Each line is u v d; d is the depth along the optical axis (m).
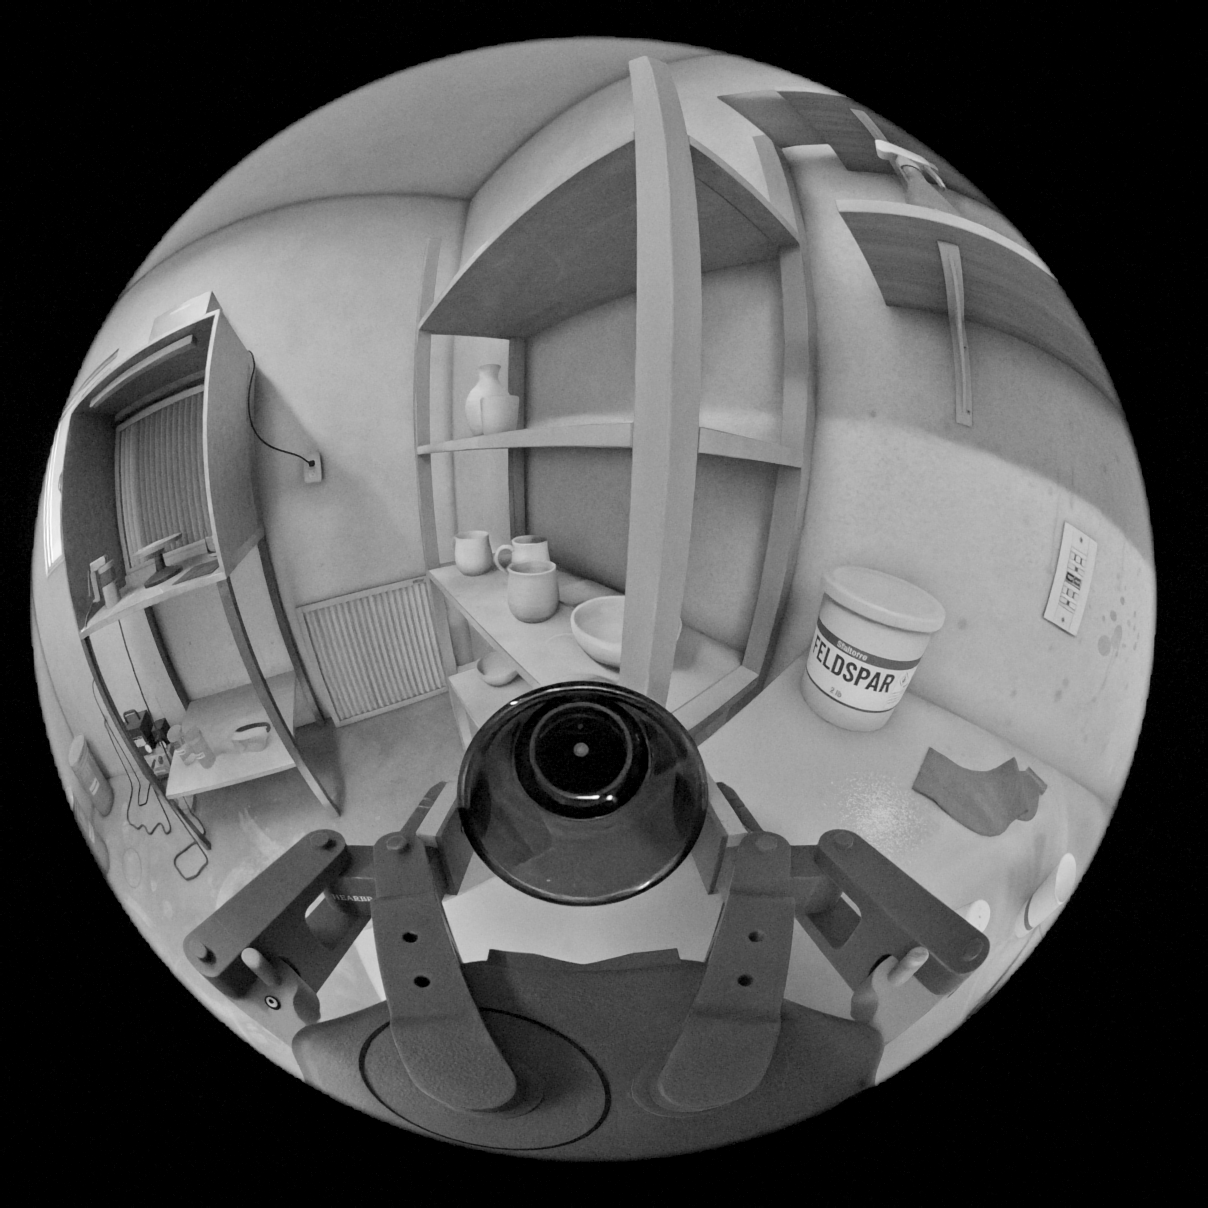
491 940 0.141
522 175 0.609
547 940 0.145
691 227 0.164
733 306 0.402
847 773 0.249
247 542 0.783
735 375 0.447
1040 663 0.180
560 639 0.589
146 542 0.560
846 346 0.306
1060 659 0.150
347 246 0.729
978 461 0.222
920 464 0.287
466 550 0.812
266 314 0.669
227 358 0.455
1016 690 0.212
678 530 0.260
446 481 1.481
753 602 0.533
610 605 0.592
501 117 0.335
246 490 0.791
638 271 0.191
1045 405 0.106
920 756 0.245
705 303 0.434
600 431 0.271
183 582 0.504
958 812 0.167
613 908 0.167
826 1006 0.074
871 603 0.253
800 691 0.366
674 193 0.142
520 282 0.469
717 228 0.269
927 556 0.308
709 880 0.071
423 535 0.855
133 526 0.490
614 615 0.594
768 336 0.384
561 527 0.905
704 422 0.517
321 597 1.271
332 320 0.880
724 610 0.581
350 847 0.059
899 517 0.328
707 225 0.266
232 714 0.901
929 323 0.202
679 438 0.229
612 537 0.762
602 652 0.465
